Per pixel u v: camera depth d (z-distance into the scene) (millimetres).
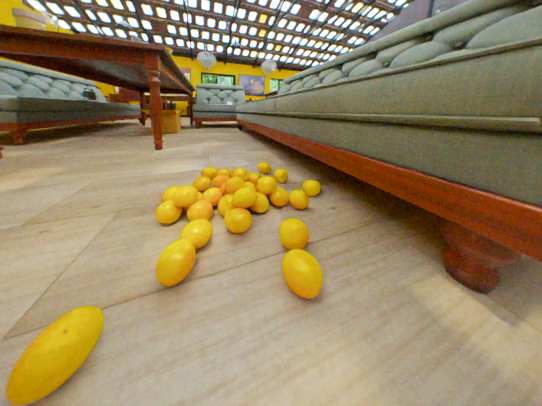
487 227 162
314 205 363
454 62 180
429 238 272
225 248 247
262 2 3237
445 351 143
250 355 139
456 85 176
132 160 667
